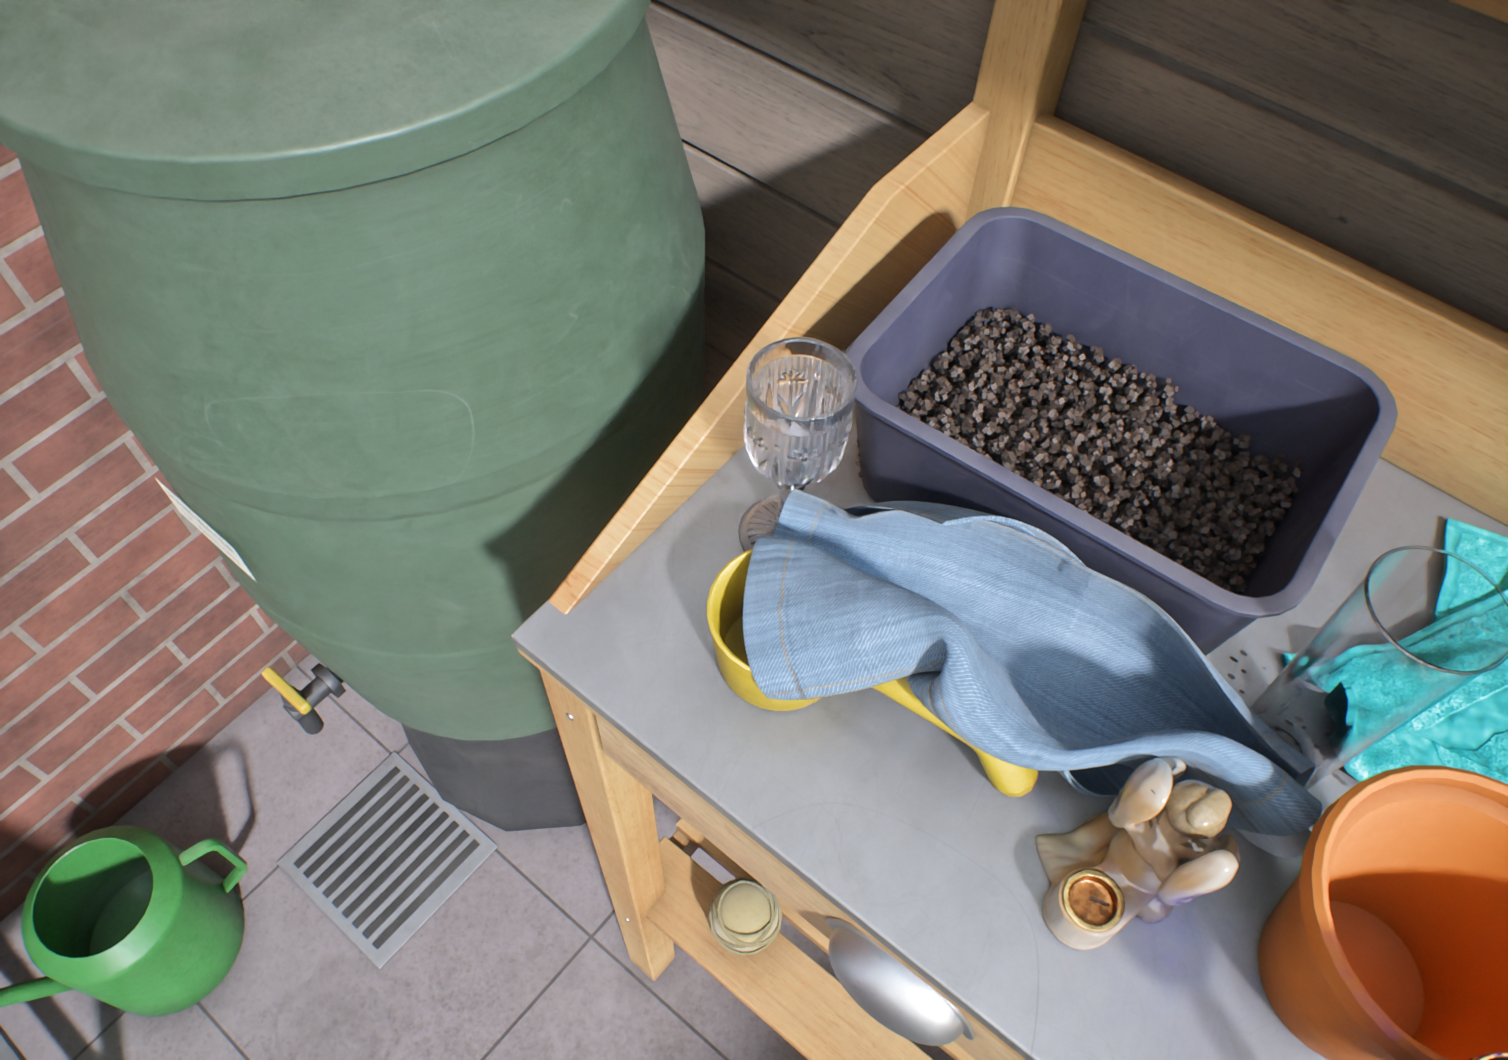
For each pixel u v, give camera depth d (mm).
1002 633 598
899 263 726
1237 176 668
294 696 1061
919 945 528
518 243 644
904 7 746
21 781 1304
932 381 678
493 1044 1339
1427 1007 502
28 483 1084
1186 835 468
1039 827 559
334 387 662
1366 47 571
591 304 708
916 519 594
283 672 1603
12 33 575
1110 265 639
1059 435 657
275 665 1578
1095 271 648
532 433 733
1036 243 661
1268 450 651
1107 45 668
